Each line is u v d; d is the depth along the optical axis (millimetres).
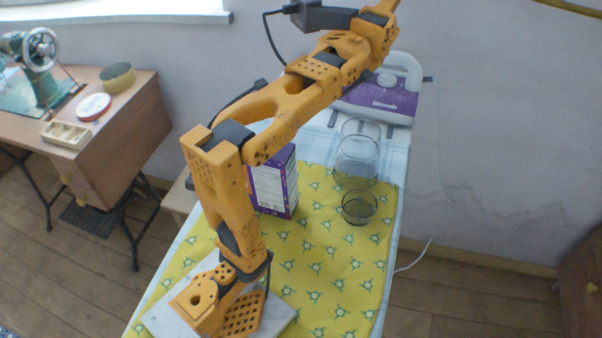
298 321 420
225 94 1103
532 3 618
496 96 817
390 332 1197
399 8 741
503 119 857
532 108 800
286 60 943
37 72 867
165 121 1148
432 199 1170
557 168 900
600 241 930
